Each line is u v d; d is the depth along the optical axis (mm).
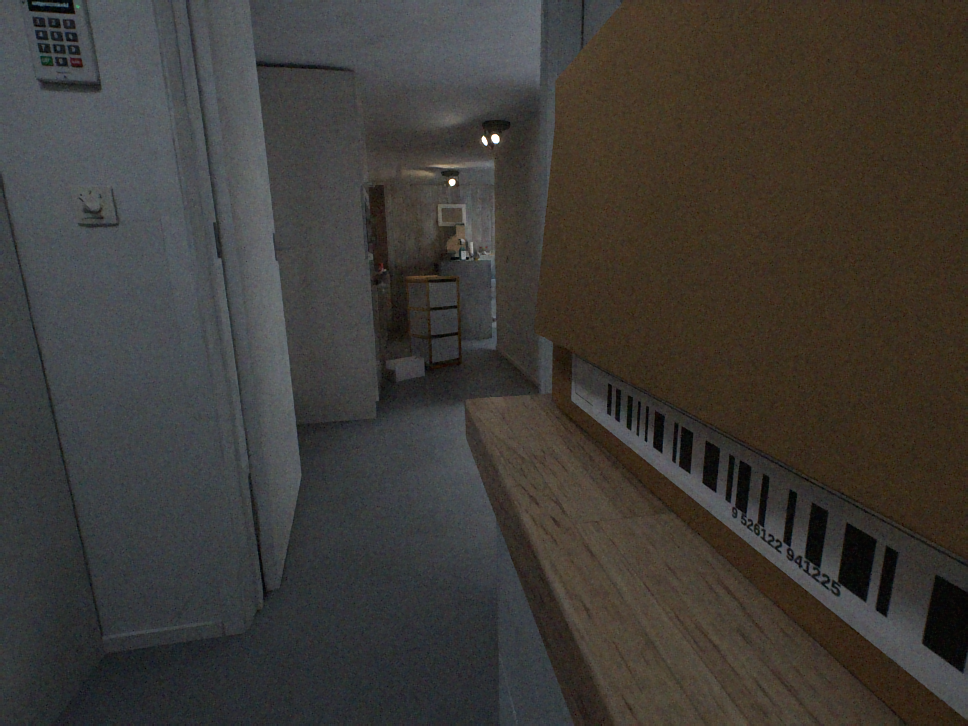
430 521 1922
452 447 2678
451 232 7185
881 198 88
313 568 1640
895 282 85
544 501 189
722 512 150
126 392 1184
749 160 122
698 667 112
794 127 109
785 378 108
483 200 7174
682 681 108
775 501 128
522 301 4293
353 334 3053
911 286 82
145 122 1067
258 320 1539
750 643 119
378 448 2680
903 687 98
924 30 82
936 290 79
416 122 3862
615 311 193
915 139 83
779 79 114
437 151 4898
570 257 246
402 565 1647
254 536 1421
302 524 1916
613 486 201
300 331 2991
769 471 130
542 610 154
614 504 186
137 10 1023
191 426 1228
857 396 91
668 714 101
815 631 118
